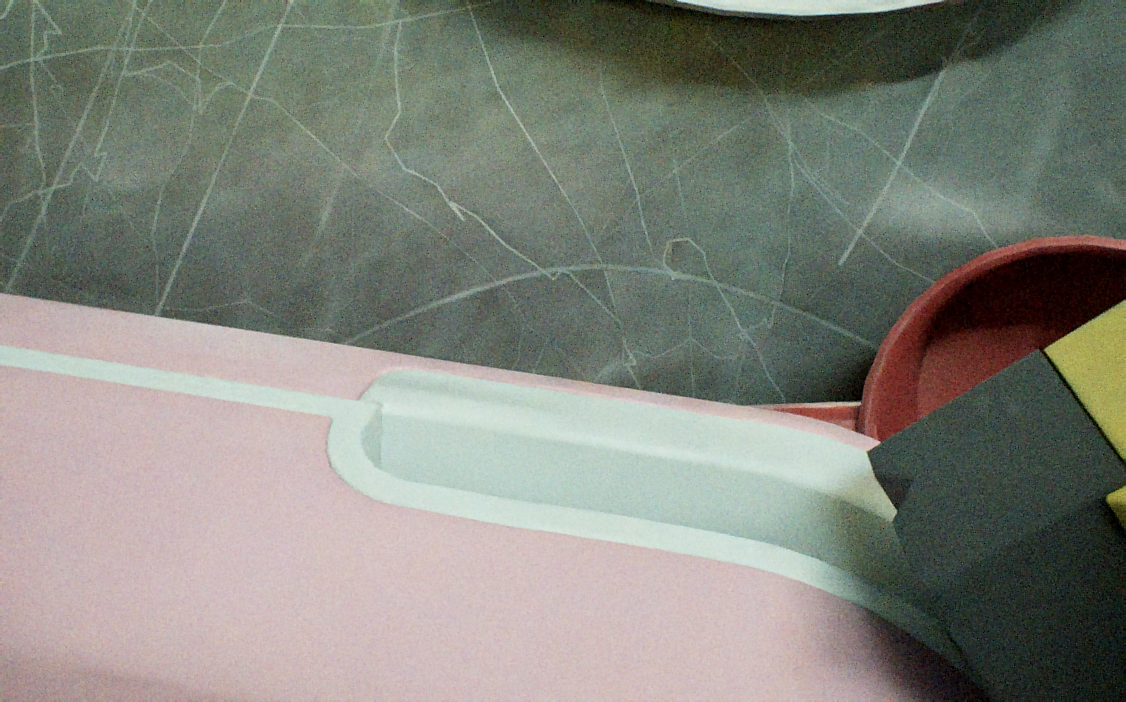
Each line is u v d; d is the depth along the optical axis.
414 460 0.095
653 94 0.184
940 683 0.079
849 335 0.191
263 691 0.081
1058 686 0.066
